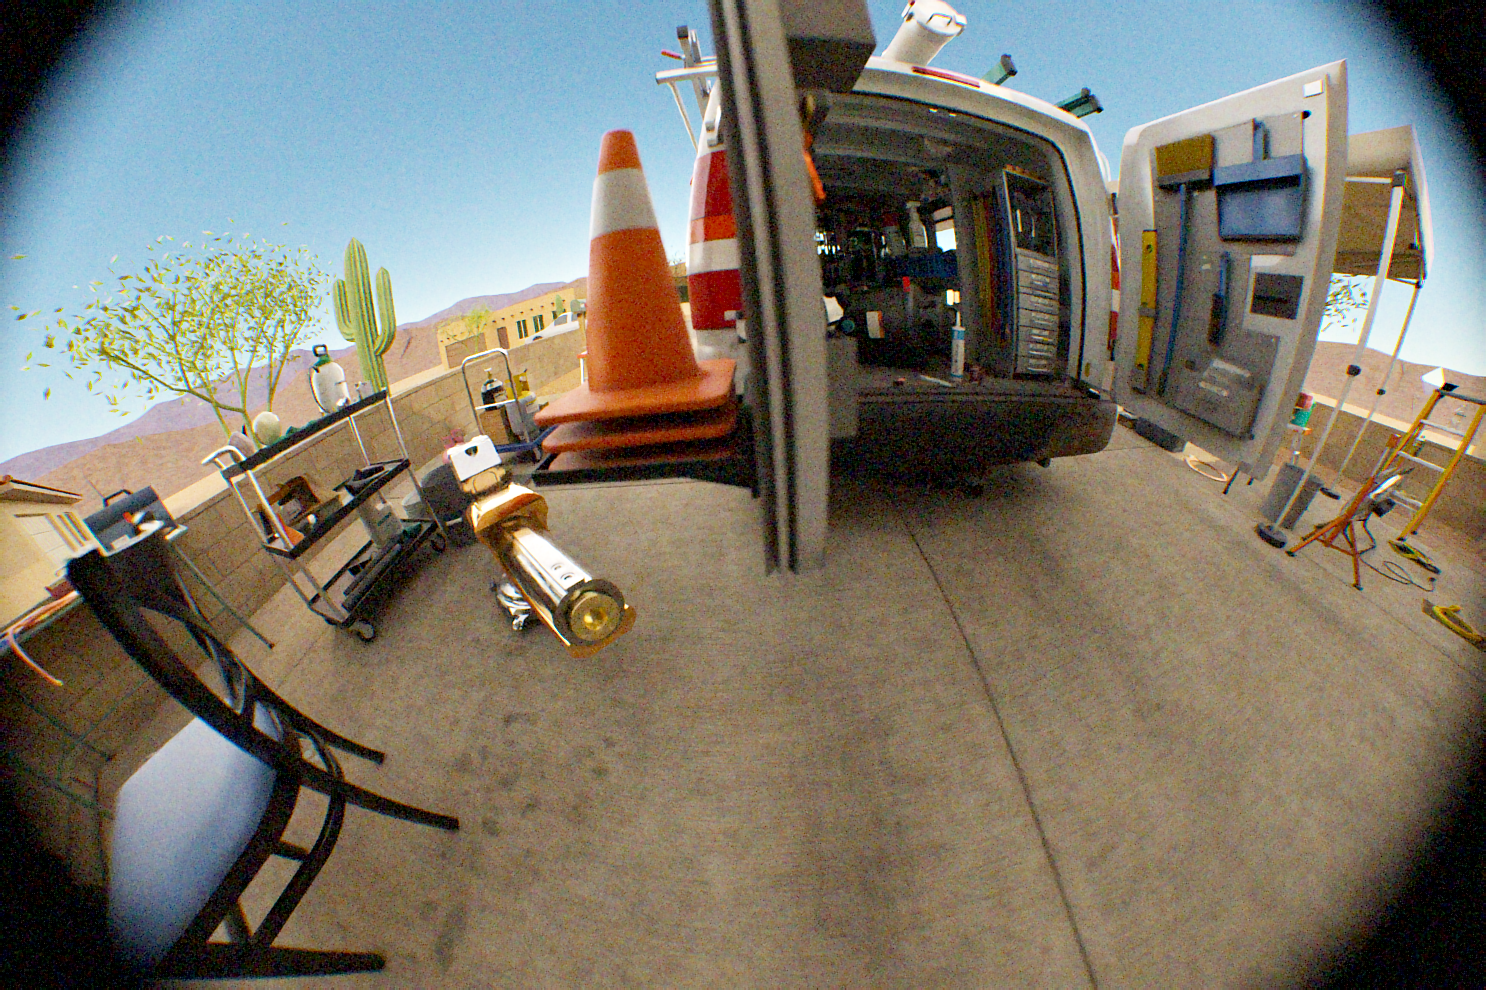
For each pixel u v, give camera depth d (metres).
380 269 2.937
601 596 0.678
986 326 1.350
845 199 2.282
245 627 0.614
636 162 0.373
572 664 0.898
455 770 0.491
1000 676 0.690
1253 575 0.462
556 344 5.387
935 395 1.095
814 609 1.063
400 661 0.779
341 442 1.630
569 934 0.196
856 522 1.445
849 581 1.154
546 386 4.998
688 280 0.998
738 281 0.950
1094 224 0.734
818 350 0.295
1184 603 0.578
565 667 0.886
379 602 1.028
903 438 1.095
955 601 0.983
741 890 0.322
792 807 0.502
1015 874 0.220
